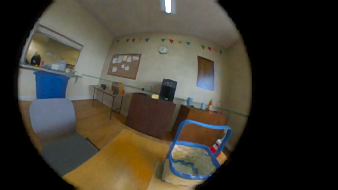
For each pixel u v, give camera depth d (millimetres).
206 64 976
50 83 388
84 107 1399
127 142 228
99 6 782
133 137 272
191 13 530
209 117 584
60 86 550
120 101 1894
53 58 1852
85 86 1869
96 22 1351
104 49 2206
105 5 790
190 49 1190
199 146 97
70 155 124
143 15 1132
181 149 130
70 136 256
